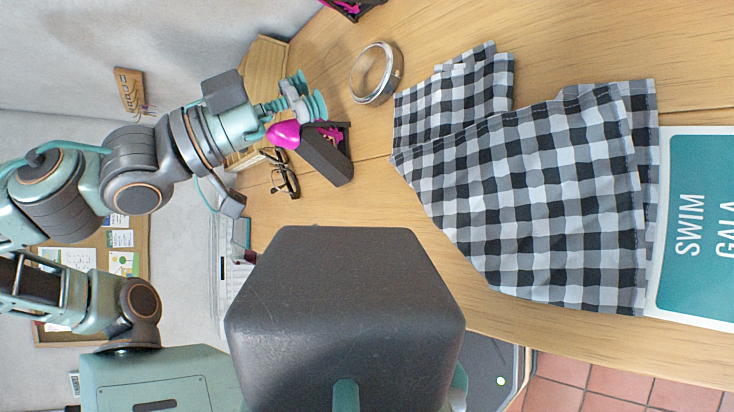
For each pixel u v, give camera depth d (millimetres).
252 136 232
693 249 95
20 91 534
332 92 371
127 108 801
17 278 214
